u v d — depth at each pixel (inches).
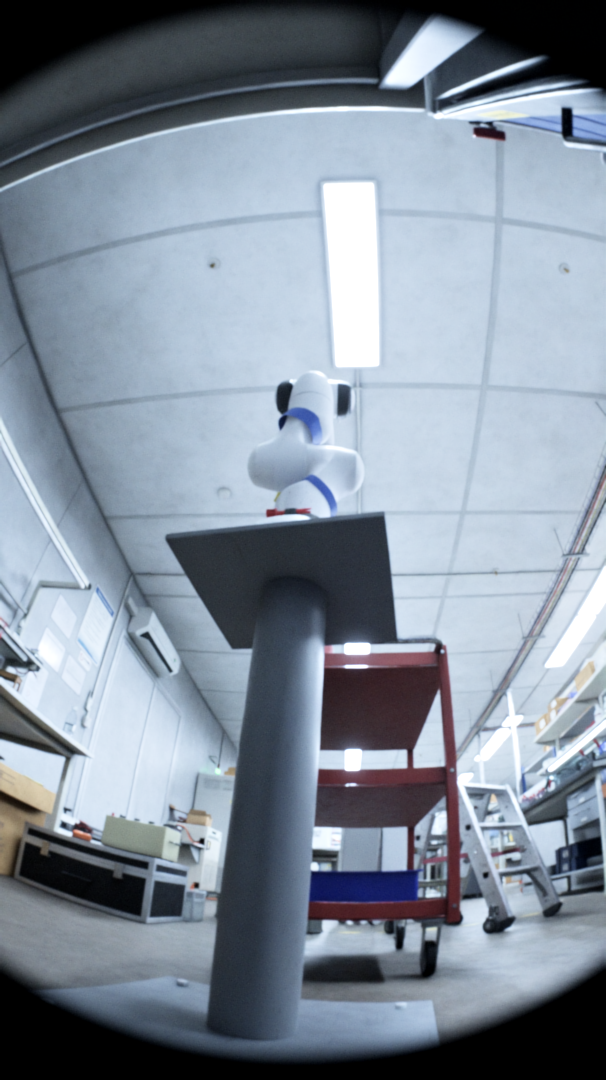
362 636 35.05
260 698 24.85
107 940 29.43
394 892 32.53
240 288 100.39
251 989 13.38
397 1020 14.09
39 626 118.69
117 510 156.58
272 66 13.86
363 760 336.66
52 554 127.36
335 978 27.01
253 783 21.36
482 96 10.38
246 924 15.96
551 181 71.66
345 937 58.71
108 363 115.89
